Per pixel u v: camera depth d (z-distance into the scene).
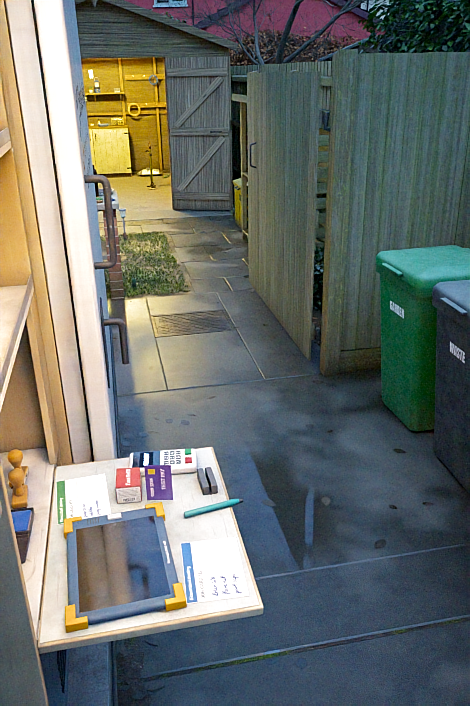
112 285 5.257
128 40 7.731
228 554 1.145
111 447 1.447
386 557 2.448
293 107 3.753
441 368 2.827
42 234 1.324
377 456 3.080
